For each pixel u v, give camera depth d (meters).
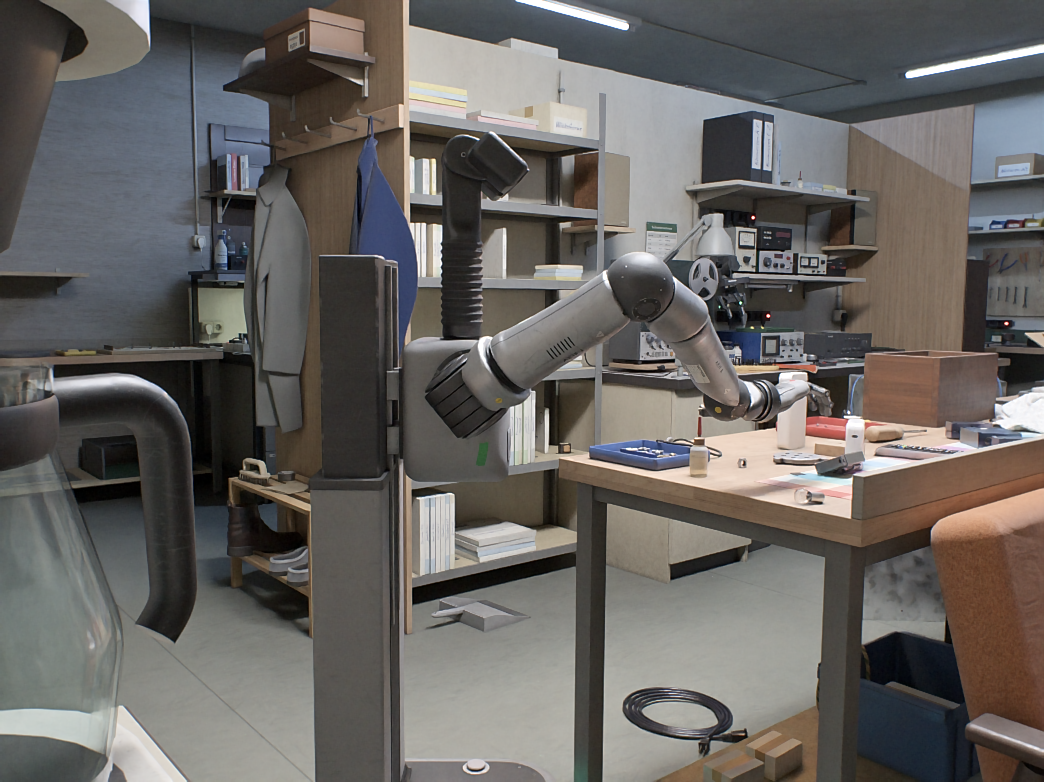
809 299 5.122
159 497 0.320
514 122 3.353
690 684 2.629
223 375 5.248
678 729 2.325
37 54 0.235
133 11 0.236
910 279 5.000
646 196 4.246
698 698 2.506
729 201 4.621
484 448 1.376
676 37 5.628
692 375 1.308
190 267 5.526
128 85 5.224
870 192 5.023
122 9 0.228
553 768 2.152
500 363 1.213
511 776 1.635
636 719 2.374
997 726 1.169
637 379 3.606
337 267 1.312
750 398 1.390
